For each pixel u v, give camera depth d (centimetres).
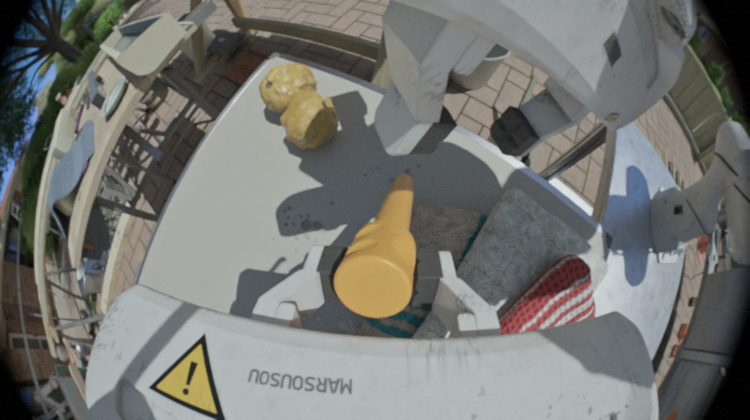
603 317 5.4
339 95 32.1
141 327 5.2
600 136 45.1
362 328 23.9
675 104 72.3
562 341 5.1
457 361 5.3
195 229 31.1
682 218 17.4
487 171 27.6
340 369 5.2
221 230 30.5
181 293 29.5
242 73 123.1
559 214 25.3
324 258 9.9
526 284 19.1
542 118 9.1
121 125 28.8
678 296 56.3
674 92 64.8
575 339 5.1
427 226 23.3
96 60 46.9
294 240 28.8
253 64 121.1
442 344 5.8
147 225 116.9
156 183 121.8
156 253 31.6
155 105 134.0
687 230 15.5
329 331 26.2
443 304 9.0
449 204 27.4
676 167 74.9
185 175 33.4
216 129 34.2
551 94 8.5
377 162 29.4
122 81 28.9
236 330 5.9
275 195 30.3
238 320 6.3
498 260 19.2
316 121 24.5
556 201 25.6
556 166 69.2
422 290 9.4
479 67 87.4
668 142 79.9
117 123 27.7
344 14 128.8
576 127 95.4
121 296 5.9
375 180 29.0
